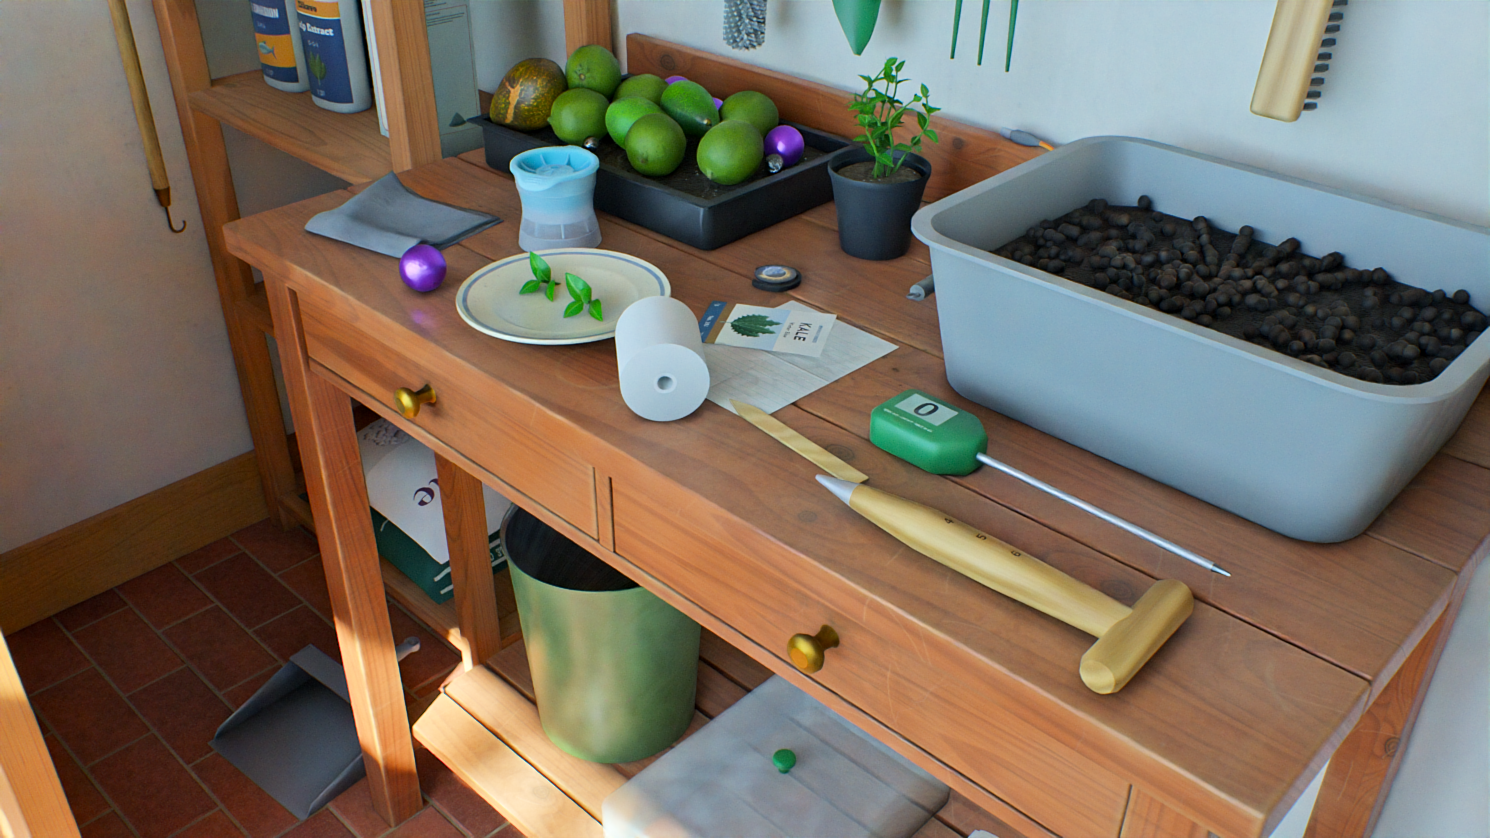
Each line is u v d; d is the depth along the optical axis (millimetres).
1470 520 891
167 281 2058
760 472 935
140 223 1991
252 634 2077
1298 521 855
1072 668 760
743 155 1278
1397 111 1054
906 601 811
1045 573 792
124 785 1801
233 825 1742
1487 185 1028
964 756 856
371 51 1674
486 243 1282
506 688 1757
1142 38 1184
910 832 1537
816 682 944
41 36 1792
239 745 1866
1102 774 773
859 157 1279
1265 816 667
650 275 1177
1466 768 1235
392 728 1663
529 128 1428
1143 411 900
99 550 2125
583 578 1745
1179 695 741
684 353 965
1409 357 887
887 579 830
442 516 1989
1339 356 882
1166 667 761
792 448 960
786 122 1437
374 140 1717
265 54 1879
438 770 1830
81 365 2006
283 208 1356
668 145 1295
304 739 1876
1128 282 985
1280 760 699
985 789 858
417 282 1166
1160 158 1124
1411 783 1283
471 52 1614
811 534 871
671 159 1304
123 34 1809
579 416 1000
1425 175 1058
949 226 1008
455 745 1667
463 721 1704
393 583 2061
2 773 1236
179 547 2233
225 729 1884
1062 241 1053
